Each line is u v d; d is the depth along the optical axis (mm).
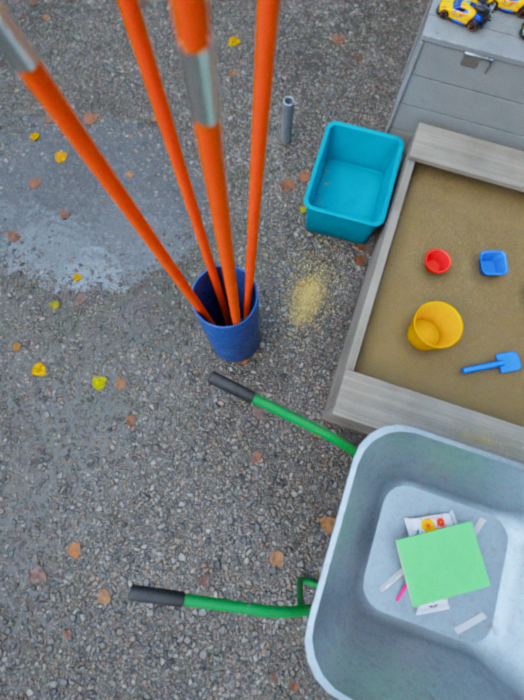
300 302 1728
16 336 1701
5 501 1555
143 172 1874
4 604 1476
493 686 1054
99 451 1596
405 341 1521
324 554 1511
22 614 1469
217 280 1257
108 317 1718
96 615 1468
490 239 1616
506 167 1565
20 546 1519
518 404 1469
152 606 1474
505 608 1161
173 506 1550
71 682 1421
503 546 1205
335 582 1027
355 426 1477
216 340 1361
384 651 1055
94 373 1665
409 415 1355
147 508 1548
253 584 1489
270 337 1697
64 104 457
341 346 1688
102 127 1929
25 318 1718
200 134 406
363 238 1729
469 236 1620
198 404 1636
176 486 1566
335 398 1406
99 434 1610
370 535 1206
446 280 1576
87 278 1758
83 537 1526
